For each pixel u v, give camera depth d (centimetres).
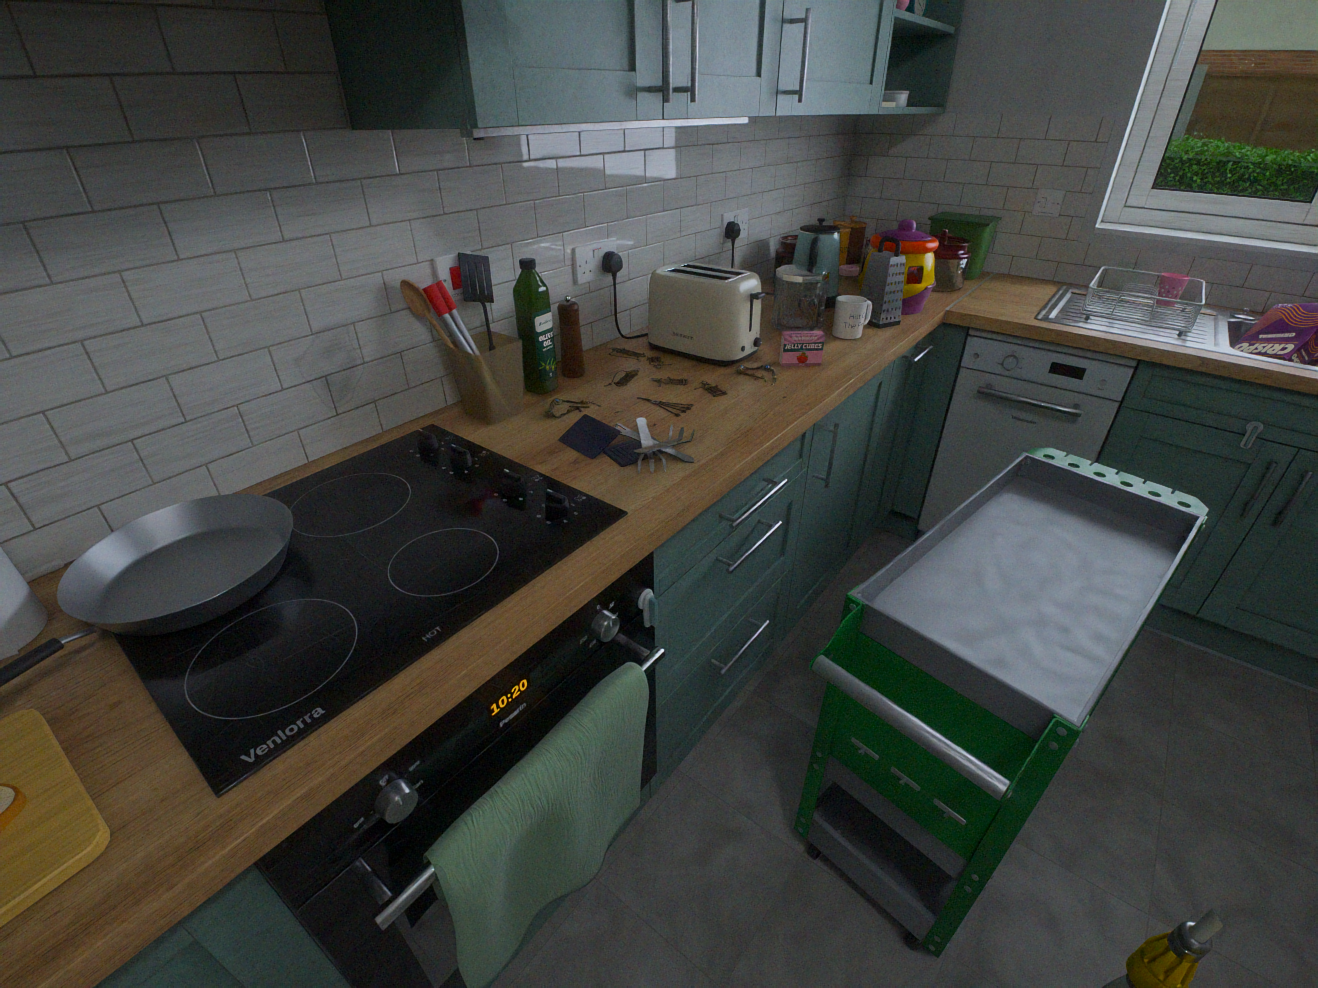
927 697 92.3
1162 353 153.7
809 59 134.8
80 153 72.0
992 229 206.3
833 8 135.5
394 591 78.3
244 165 86.0
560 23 83.5
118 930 45.6
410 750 66.2
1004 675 89.3
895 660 94.5
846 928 124.5
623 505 95.4
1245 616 169.1
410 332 115.9
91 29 68.8
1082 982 114.6
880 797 110.4
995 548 114.8
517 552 84.8
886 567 102.0
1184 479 165.5
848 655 101.5
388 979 76.7
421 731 65.5
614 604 89.8
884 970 117.9
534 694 81.3
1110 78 180.2
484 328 128.9
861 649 99.3
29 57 65.6
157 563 83.0
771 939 123.2
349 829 62.9
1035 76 191.4
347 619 74.1
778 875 133.8
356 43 86.0
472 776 76.6
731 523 109.3
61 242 73.4
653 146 149.8
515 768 76.8
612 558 84.4
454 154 110.5
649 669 92.4
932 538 112.5
